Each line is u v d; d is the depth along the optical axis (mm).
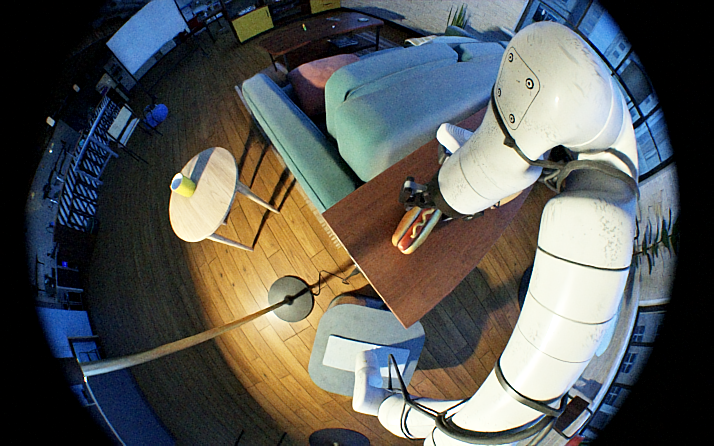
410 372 630
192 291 1012
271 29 1922
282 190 1176
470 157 138
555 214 56
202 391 781
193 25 2760
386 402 252
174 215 627
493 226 362
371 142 368
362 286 1020
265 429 721
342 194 521
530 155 71
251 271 1051
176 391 731
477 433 50
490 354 851
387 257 355
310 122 594
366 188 390
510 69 54
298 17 1921
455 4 917
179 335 911
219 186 649
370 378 447
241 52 1798
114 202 1275
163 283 1019
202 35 2714
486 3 654
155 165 1333
